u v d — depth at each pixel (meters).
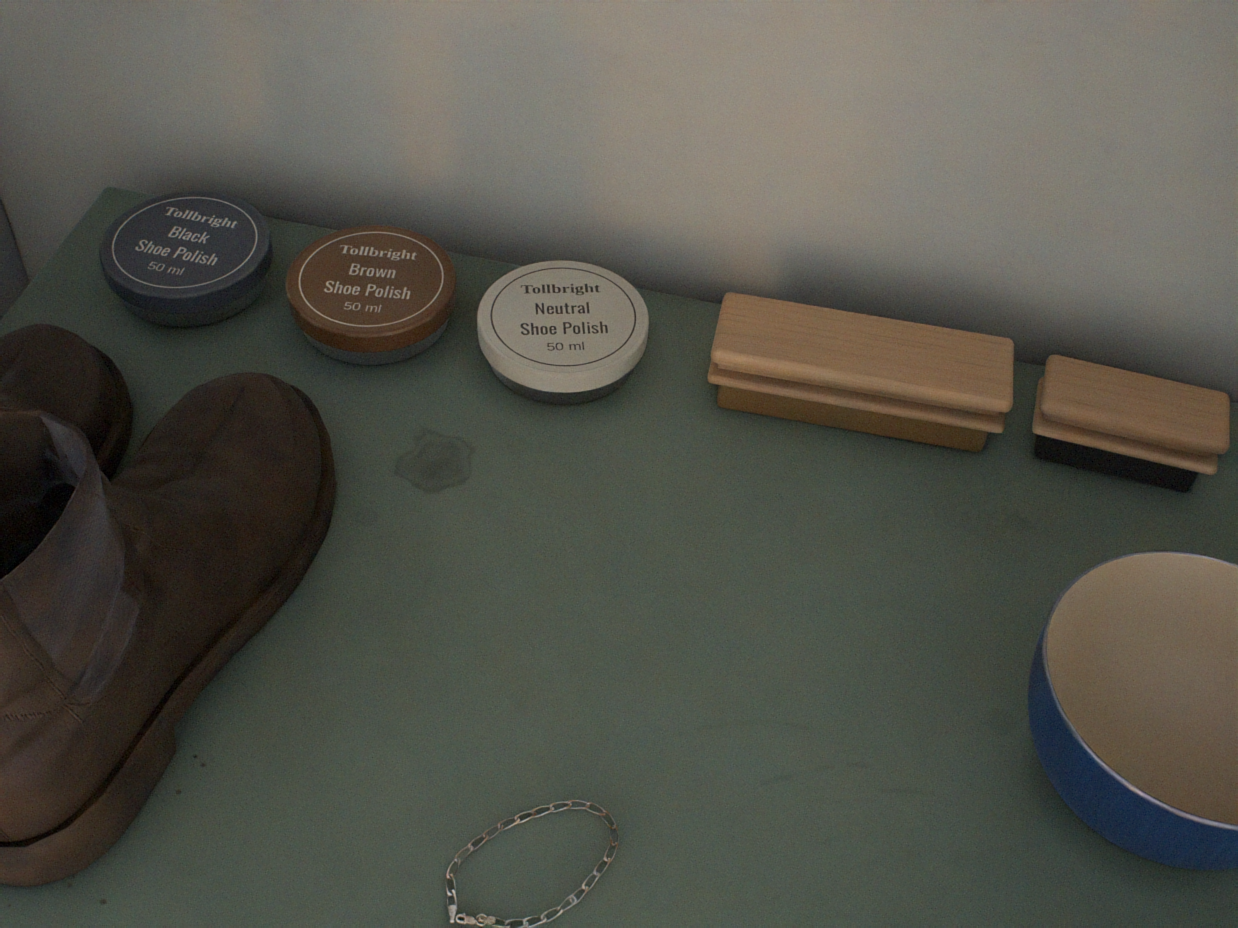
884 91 0.707
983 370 0.714
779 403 0.735
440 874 0.569
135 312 0.770
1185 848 0.527
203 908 0.555
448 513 0.692
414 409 0.737
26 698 0.489
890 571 0.681
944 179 0.735
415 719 0.615
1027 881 0.579
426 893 0.564
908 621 0.662
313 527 0.662
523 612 0.655
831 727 0.623
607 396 0.750
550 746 0.610
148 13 0.775
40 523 0.548
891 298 0.799
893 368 0.712
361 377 0.750
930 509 0.708
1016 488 0.720
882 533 0.697
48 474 0.534
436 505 0.695
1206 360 0.780
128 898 0.556
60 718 0.508
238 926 0.551
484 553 0.677
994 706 0.634
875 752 0.615
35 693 0.491
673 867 0.576
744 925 0.561
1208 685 0.616
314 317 0.739
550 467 0.715
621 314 0.751
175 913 0.553
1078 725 0.610
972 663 0.649
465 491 0.702
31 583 0.462
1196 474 0.712
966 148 0.719
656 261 0.819
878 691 0.636
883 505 0.709
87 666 0.505
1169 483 0.720
